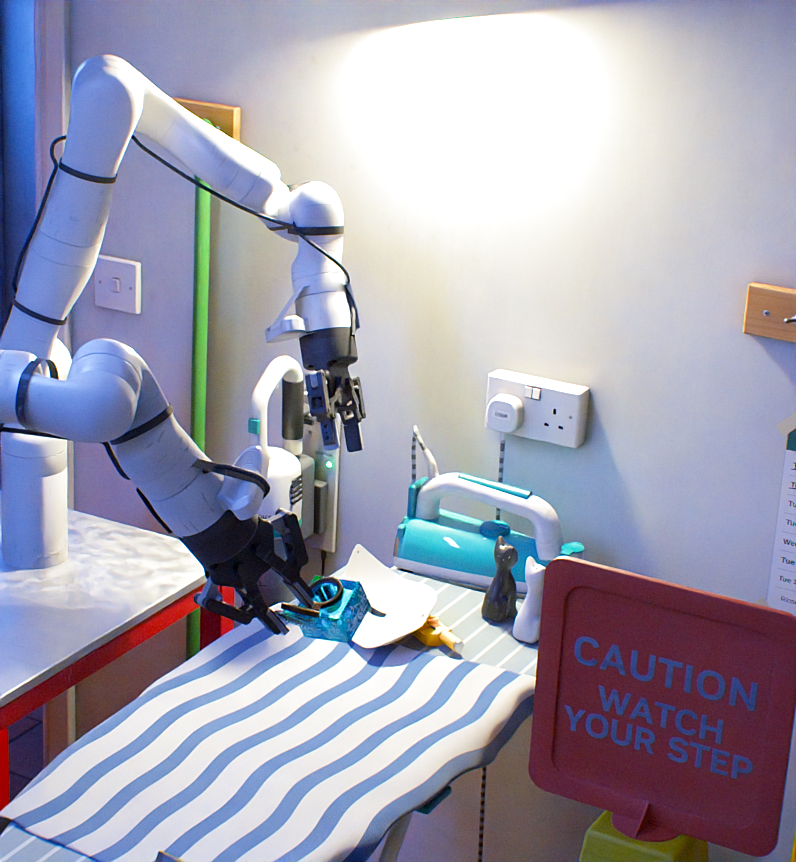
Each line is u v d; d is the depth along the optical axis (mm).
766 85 2592
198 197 3027
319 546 3149
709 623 1826
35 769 3988
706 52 2619
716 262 2695
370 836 2181
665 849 1878
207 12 2979
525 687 2522
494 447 2949
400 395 3004
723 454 2771
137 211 3147
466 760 2362
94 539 2940
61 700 3510
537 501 2777
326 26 2886
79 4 3089
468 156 2833
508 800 3119
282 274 3046
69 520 3003
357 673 2538
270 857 2125
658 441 2814
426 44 2816
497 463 2954
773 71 2582
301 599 2041
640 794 1915
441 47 2805
